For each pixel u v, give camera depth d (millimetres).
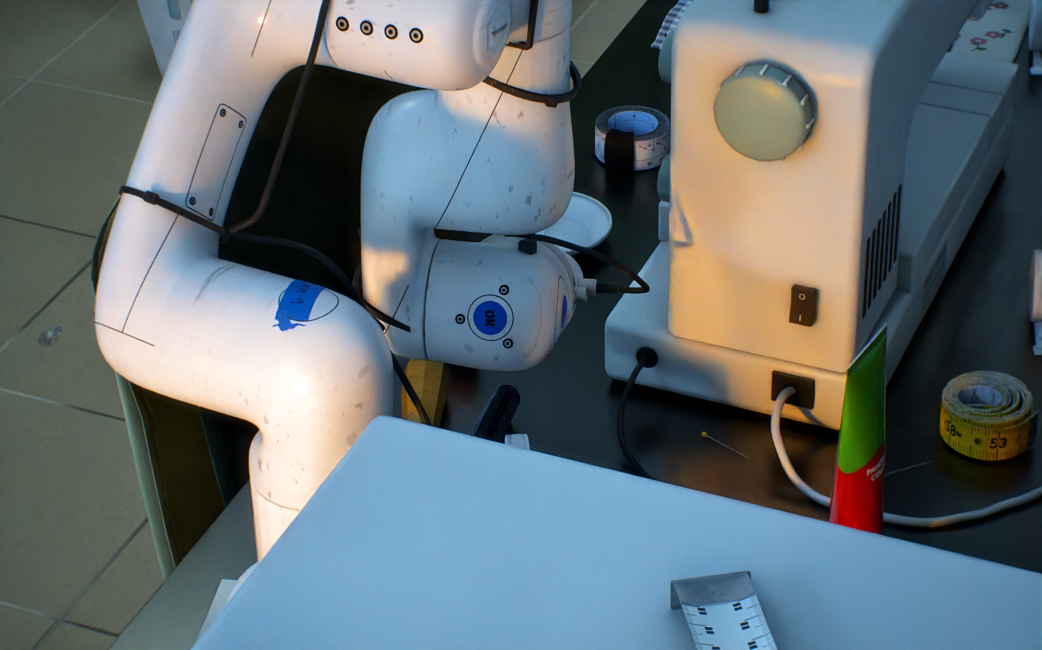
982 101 1960
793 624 854
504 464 929
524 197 1517
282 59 1434
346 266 2037
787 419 1776
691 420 1777
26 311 3209
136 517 2864
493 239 1621
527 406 1794
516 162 1505
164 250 1398
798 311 1703
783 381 1743
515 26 1459
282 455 1378
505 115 1489
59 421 3016
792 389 1741
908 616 856
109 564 2799
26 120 3606
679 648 845
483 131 1495
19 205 3418
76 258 3307
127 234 1399
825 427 1767
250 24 1417
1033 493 1693
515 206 1519
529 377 1823
